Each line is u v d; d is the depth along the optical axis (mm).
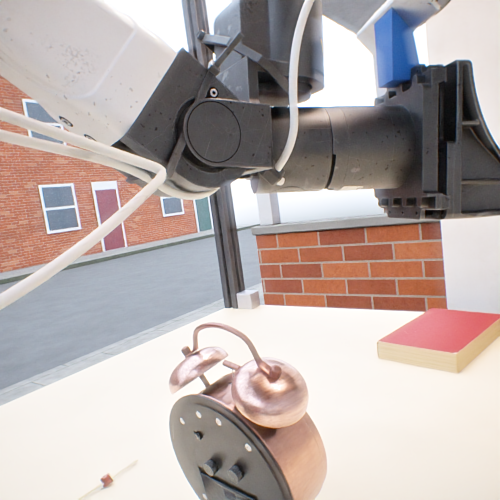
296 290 2121
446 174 281
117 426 522
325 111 284
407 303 1814
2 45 195
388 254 1824
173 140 224
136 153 248
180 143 220
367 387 535
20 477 442
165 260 10312
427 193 273
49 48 200
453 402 473
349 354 648
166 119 222
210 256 9884
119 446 476
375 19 308
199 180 233
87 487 410
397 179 296
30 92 222
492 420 429
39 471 448
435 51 791
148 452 456
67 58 203
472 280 822
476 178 303
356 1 2973
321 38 283
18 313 6154
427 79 275
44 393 658
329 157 278
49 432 530
